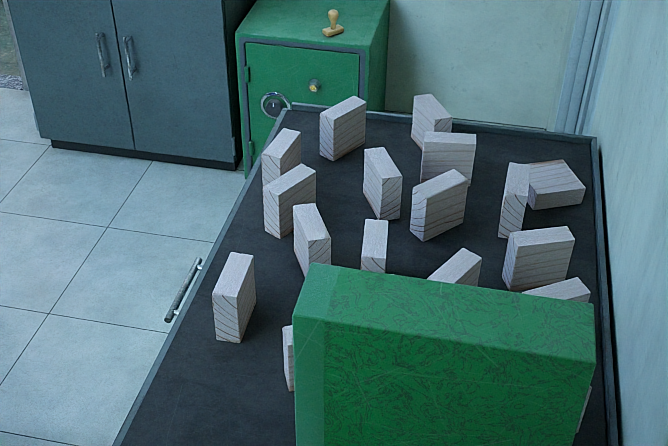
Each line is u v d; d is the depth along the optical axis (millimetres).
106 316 2353
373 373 743
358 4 2705
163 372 1140
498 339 698
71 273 2494
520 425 743
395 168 1371
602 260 1312
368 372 743
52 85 2809
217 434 1060
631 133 1293
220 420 1077
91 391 2140
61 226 2671
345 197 1459
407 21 2835
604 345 1171
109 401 2114
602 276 1283
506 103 2943
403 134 1622
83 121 2875
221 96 2694
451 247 1354
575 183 1436
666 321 924
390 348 719
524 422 740
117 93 2773
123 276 2485
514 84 2892
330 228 1390
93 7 2594
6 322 2332
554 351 688
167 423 1073
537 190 1419
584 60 2470
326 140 1531
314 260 1249
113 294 2424
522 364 697
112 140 2899
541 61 2821
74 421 2064
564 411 721
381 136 1615
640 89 1268
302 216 1268
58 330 2309
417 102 1550
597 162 1528
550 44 2778
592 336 702
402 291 744
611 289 1282
